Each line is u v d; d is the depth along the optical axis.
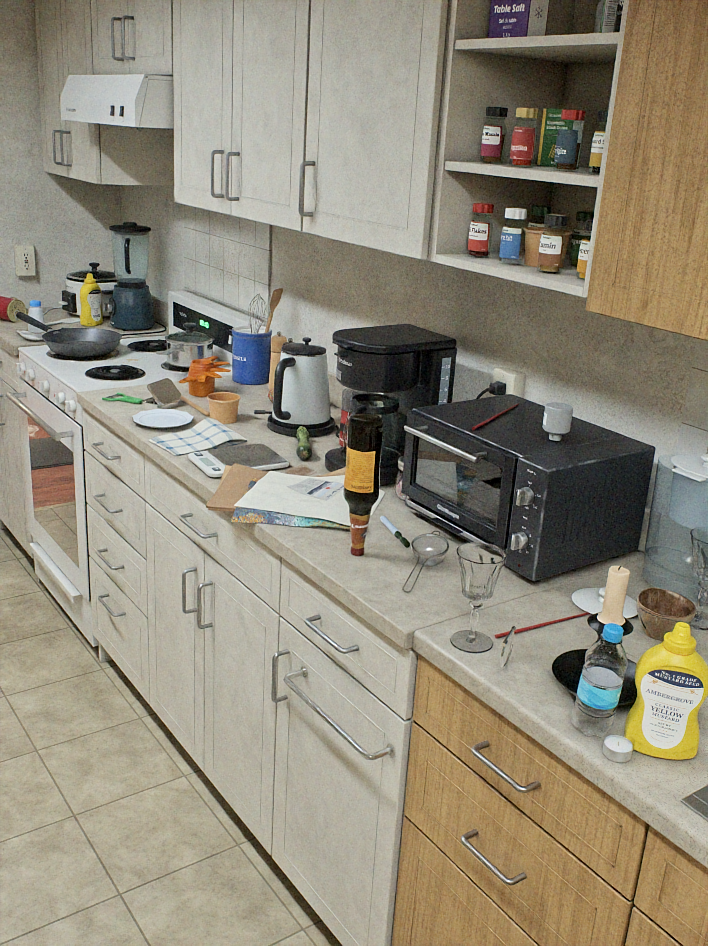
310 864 2.001
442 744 1.568
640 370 1.873
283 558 1.889
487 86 1.793
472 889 1.552
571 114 1.594
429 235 1.856
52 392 2.979
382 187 1.922
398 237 1.904
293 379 2.436
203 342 3.024
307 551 1.820
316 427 2.478
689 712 1.244
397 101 1.842
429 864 1.645
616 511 1.786
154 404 2.597
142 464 2.440
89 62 3.086
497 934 1.515
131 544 2.600
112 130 3.175
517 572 1.785
